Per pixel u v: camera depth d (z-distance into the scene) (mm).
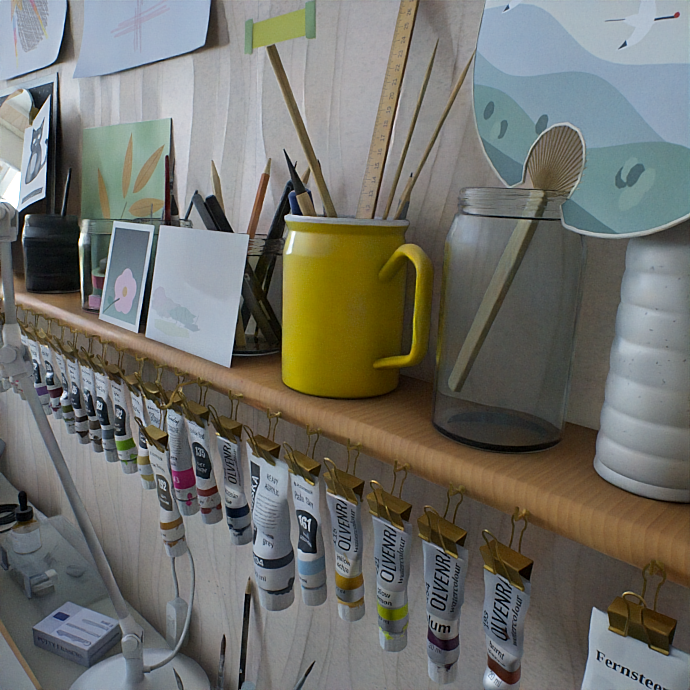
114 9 725
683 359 276
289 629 649
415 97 446
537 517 298
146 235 592
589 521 280
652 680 254
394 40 433
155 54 667
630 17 279
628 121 276
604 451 311
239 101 587
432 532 323
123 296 615
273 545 433
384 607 361
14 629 820
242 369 484
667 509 284
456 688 495
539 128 332
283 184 559
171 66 661
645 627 246
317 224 398
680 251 269
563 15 320
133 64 701
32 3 892
